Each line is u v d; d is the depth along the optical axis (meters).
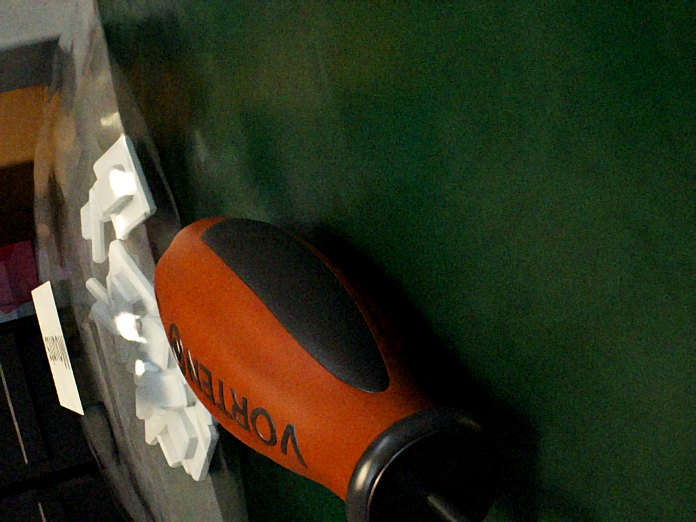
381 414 0.118
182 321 0.147
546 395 0.115
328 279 0.139
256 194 0.187
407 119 0.130
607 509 0.109
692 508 0.096
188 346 0.145
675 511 0.098
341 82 0.144
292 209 0.173
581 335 0.107
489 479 0.117
